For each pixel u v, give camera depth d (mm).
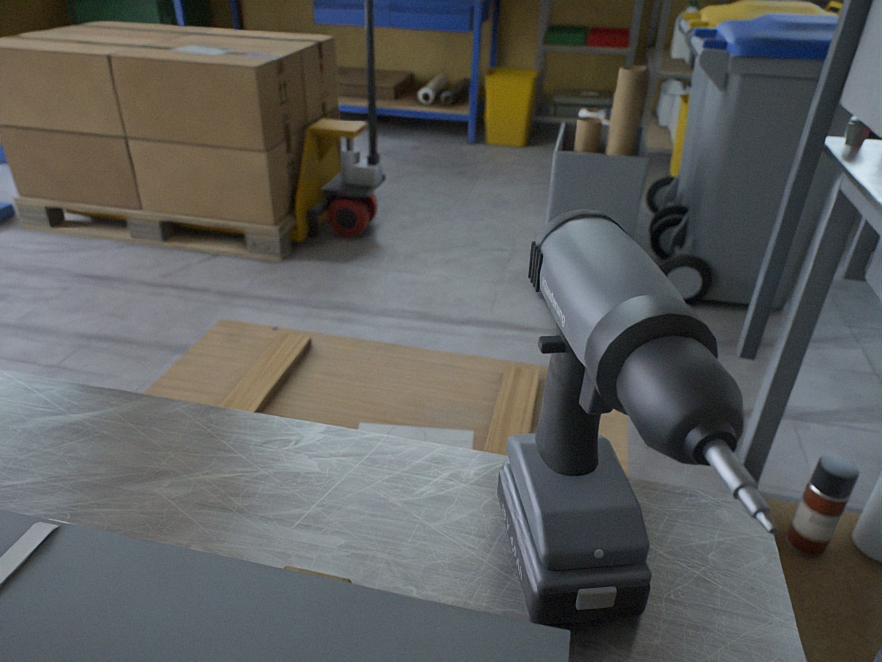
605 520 410
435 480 533
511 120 4122
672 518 504
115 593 332
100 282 2523
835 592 1170
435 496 518
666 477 1690
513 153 4082
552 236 390
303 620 321
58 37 2743
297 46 2717
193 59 2410
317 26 4838
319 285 2542
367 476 535
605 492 424
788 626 429
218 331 1504
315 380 1352
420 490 523
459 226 3072
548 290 371
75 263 2654
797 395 2003
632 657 408
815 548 1219
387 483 529
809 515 1197
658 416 270
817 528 1197
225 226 2685
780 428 1868
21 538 357
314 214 2787
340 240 2907
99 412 597
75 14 4554
